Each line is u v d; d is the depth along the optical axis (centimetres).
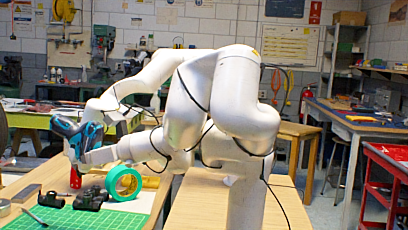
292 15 493.9
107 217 113.6
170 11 501.7
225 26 501.4
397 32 378.4
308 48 499.2
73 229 105.0
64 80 492.7
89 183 140.9
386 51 400.6
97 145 99.5
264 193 94.2
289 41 499.0
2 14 515.4
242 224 93.9
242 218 93.6
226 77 67.0
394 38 384.1
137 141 92.2
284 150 504.1
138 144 91.9
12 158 184.1
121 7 504.8
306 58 501.6
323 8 490.4
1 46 523.3
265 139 70.2
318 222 328.4
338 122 325.9
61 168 155.5
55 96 531.4
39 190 125.3
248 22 498.8
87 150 98.7
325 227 319.6
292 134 326.9
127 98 462.9
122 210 119.6
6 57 476.9
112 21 508.7
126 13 505.9
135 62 473.4
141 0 501.4
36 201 122.3
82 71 523.2
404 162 186.1
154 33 508.4
